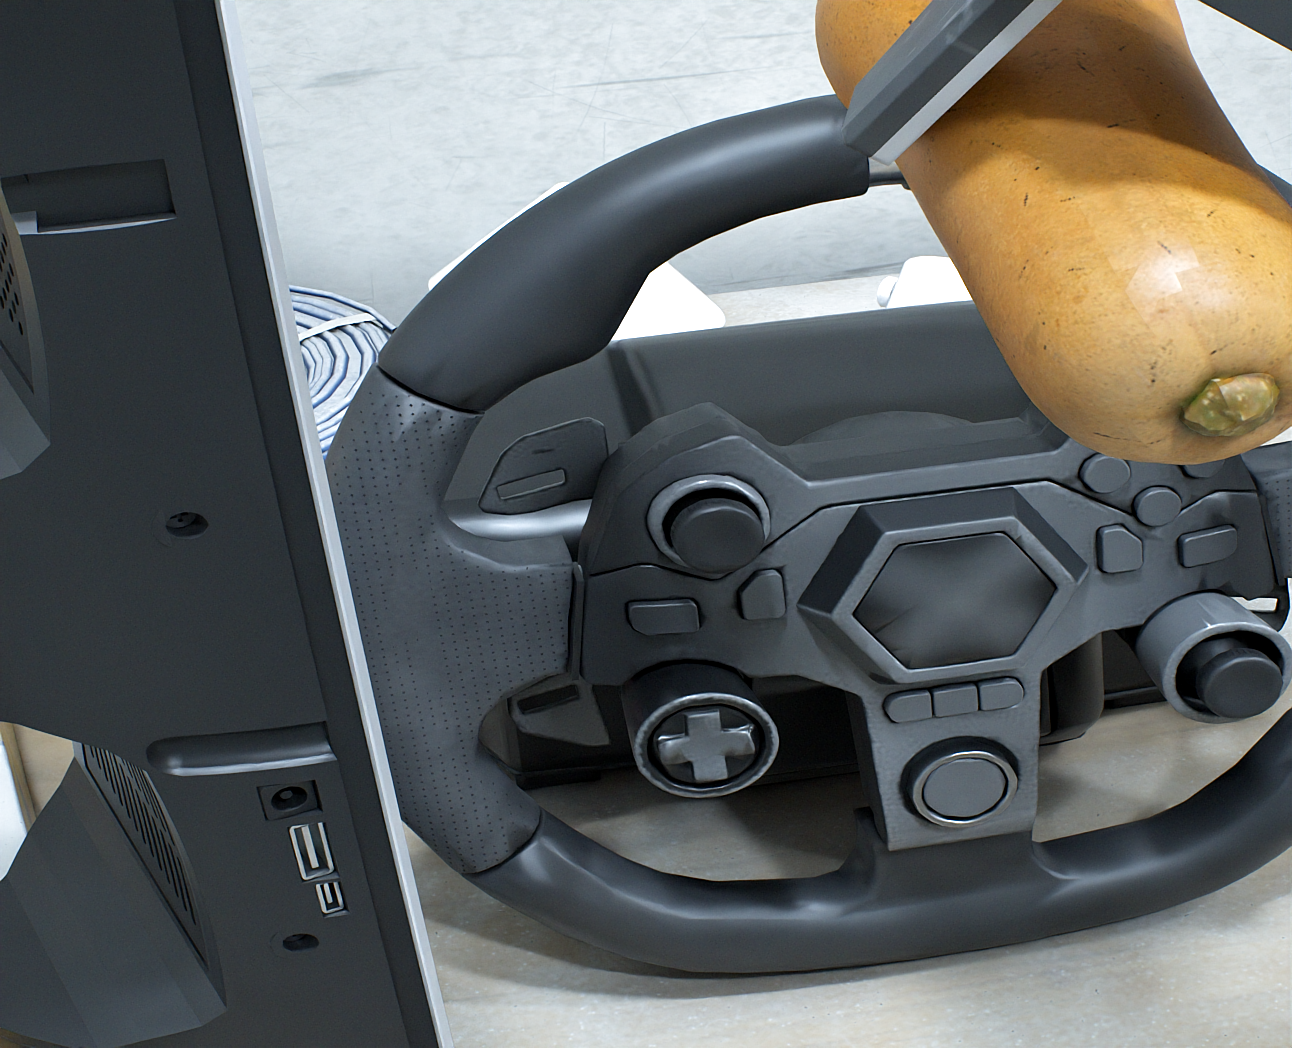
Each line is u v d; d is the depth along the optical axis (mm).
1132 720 741
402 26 936
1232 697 575
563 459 600
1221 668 571
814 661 589
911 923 636
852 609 572
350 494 568
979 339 673
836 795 719
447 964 665
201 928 492
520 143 976
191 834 461
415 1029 505
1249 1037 617
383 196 982
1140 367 343
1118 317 343
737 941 631
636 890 626
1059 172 359
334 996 492
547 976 658
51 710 442
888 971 651
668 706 567
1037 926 641
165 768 451
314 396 871
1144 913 648
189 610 426
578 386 704
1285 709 740
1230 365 344
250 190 379
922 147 383
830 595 574
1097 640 666
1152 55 378
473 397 561
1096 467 575
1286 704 742
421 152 972
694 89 972
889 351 671
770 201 551
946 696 595
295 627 432
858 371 664
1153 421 350
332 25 931
